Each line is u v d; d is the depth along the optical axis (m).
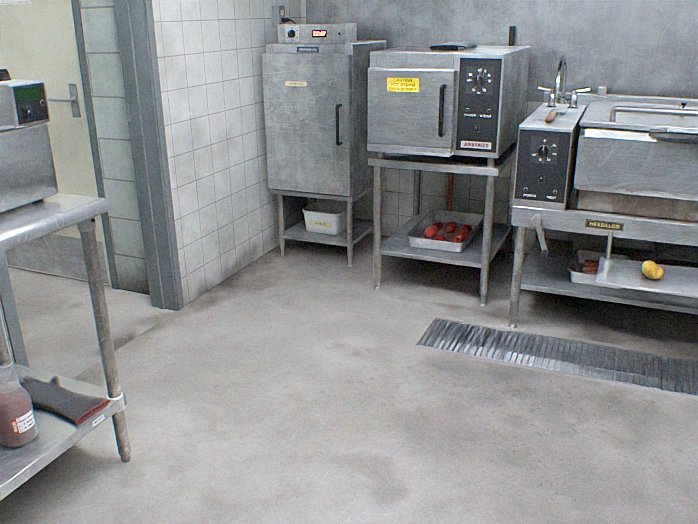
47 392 2.015
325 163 3.502
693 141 2.429
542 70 3.498
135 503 1.928
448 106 2.871
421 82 2.882
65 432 1.849
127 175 3.171
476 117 2.888
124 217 3.273
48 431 1.853
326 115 3.404
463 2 3.541
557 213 2.702
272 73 3.446
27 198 1.708
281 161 3.606
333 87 3.335
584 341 2.851
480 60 2.797
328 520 1.860
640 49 3.272
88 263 1.846
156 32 2.786
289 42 3.443
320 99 3.387
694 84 3.226
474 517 1.861
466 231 3.447
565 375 2.587
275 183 3.670
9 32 3.173
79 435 1.872
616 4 3.245
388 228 4.207
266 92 3.498
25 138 1.675
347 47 3.285
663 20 3.185
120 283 3.444
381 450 2.160
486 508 1.895
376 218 3.269
